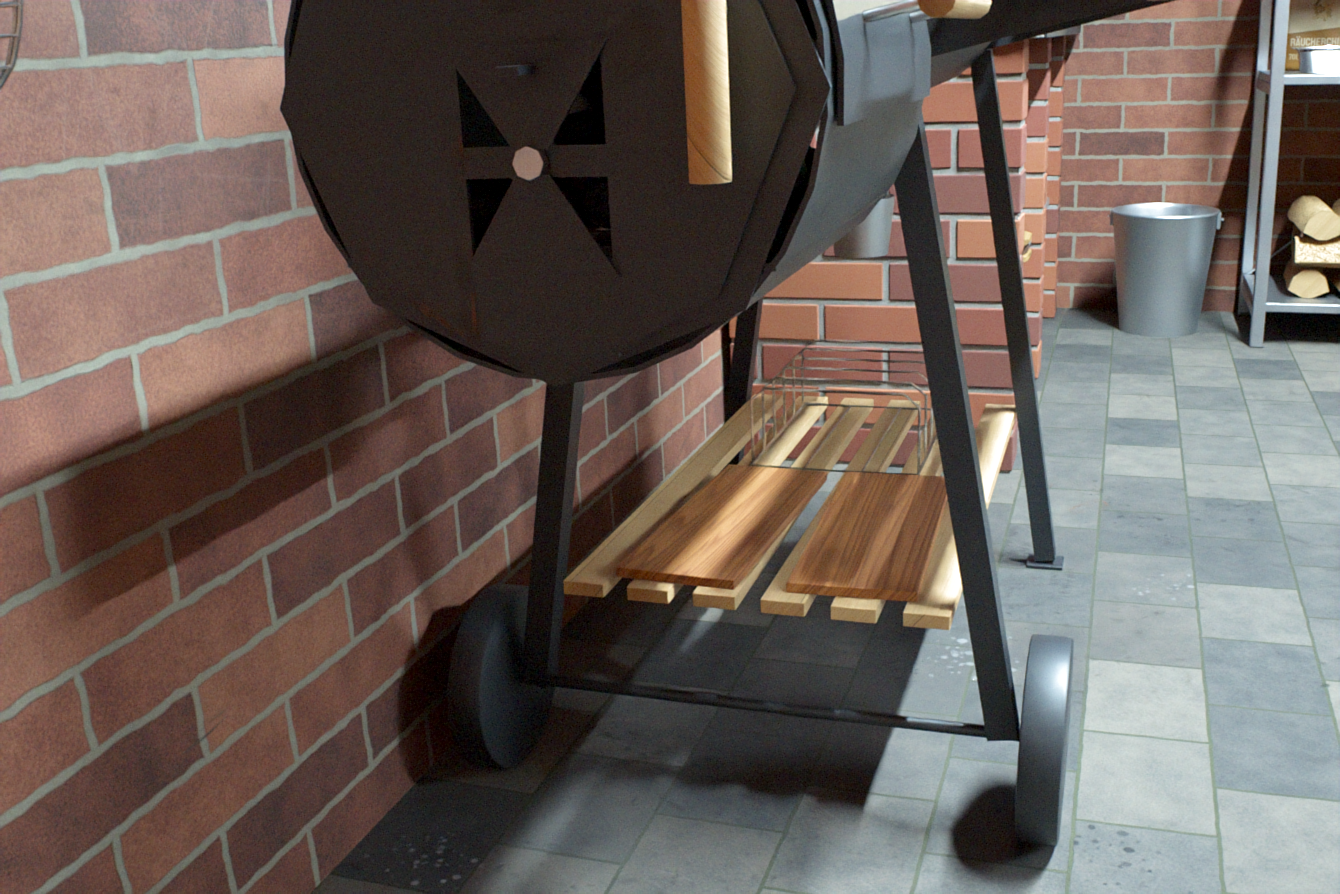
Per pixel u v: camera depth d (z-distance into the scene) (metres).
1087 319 3.789
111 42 1.006
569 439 1.417
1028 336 1.973
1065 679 1.284
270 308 1.225
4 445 0.932
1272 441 2.625
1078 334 3.610
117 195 1.025
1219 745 1.532
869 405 2.089
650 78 0.790
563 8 0.793
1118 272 3.581
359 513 1.394
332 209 0.896
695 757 1.570
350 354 1.360
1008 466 2.502
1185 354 3.343
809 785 1.498
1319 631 1.802
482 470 1.663
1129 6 1.753
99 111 1.000
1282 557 2.058
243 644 1.215
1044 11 1.179
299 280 1.266
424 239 0.873
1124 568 2.049
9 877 0.954
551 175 0.828
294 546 1.284
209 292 1.140
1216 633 1.814
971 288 2.421
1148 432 2.721
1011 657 1.779
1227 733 1.557
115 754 1.058
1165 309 3.504
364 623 1.415
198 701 1.156
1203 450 2.591
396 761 1.496
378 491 1.428
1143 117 3.721
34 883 0.978
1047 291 3.786
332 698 1.363
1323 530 2.157
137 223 1.049
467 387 1.611
